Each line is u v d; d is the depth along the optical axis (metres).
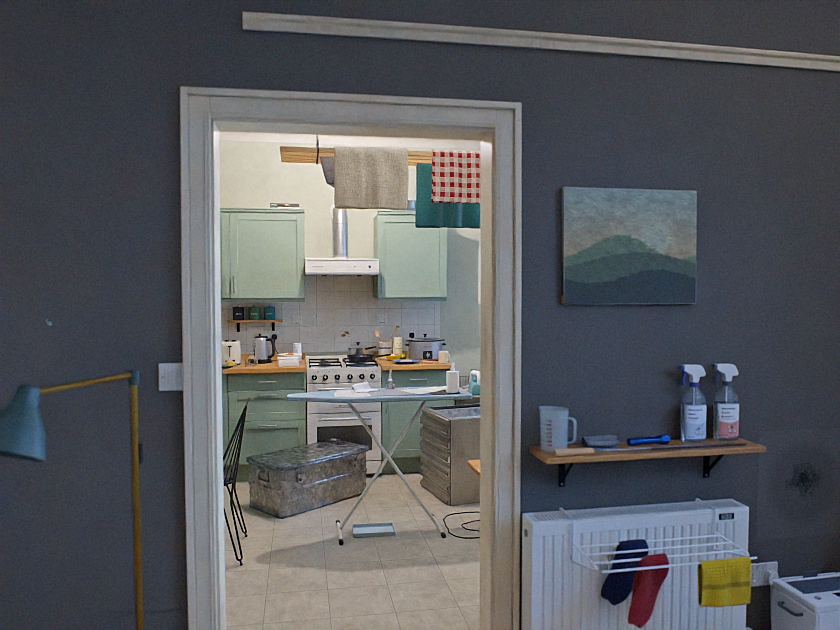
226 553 3.837
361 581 3.471
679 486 2.414
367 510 4.595
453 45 2.212
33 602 2.035
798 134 2.454
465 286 6.090
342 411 5.325
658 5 2.338
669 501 2.408
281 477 4.418
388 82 2.178
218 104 2.069
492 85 2.240
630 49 2.310
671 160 2.366
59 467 2.037
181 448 2.100
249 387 5.210
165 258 2.073
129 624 2.088
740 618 2.326
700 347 2.410
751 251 2.434
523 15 2.252
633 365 2.365
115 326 2.053
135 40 2.035
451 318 6.076
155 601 2.100
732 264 2.422
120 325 2.055
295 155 3.966
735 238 2.421
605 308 2.339
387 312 5.963
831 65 2.455
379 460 5.404
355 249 5.901
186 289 2.060
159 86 2.052
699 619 2.297
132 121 2.042
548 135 2.281
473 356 6.125
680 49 2.341
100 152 2.028
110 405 2.058
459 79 2.220
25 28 1.978
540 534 2.180
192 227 2.068
